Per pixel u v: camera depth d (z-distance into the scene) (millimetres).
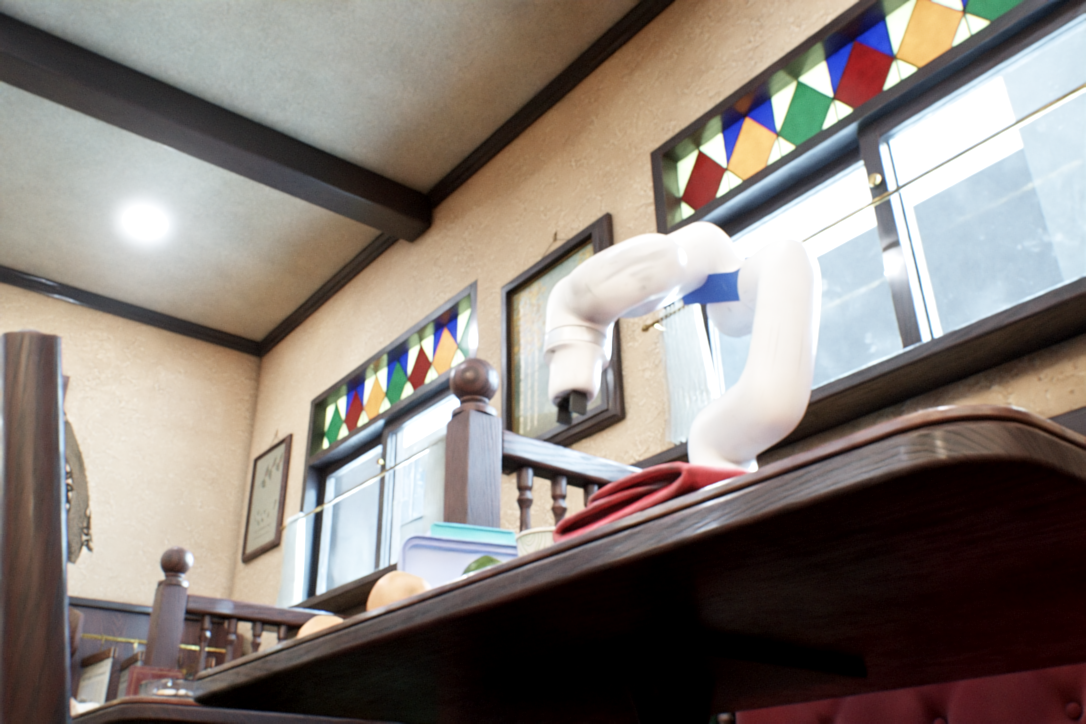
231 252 3925
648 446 2282
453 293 3268
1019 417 453
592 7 2800
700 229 1263
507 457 1647
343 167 3386
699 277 1241
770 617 727
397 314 3571
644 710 899
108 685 3653
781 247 1169
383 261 3805
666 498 579
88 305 4187
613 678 900
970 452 442
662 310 2378
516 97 3131
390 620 794
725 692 985
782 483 510
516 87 3090
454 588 734
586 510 654
